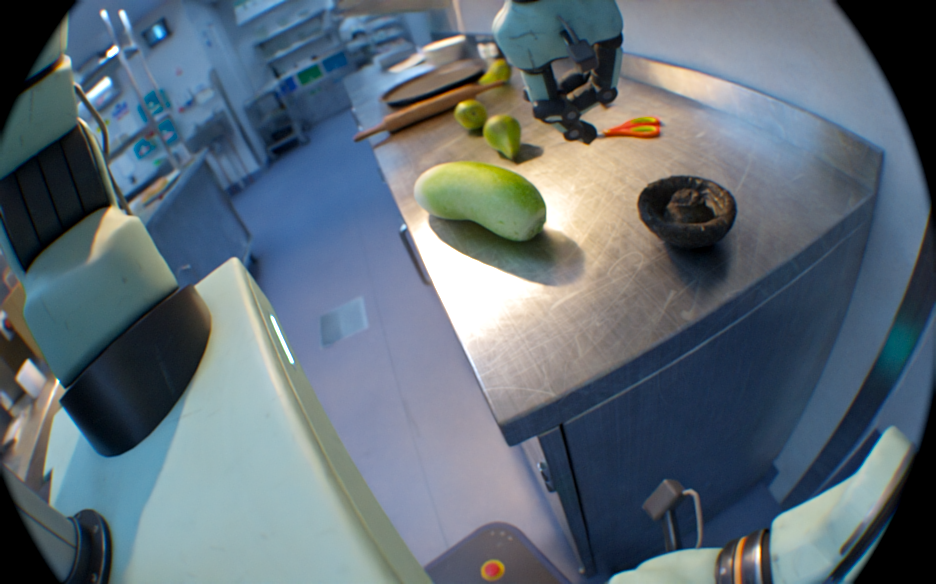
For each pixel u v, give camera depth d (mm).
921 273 298
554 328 380
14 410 759
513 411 332
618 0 690
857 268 422
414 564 188
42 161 199
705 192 397
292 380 262
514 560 799
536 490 1166
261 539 161
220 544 163
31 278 207
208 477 197
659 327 341
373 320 1976
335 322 2061
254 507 175
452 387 1552
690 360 364
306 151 4737
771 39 406
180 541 168
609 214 474
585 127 426
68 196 225
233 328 297
